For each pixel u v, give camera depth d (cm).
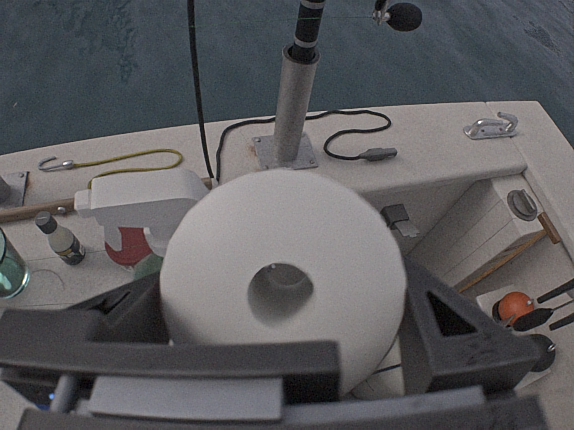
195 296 11.3
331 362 6.7
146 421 6.5
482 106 86.2
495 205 78.2
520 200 75.0
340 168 69.4
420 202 86.3
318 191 11.1
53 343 7.4
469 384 9.2
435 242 104.0
